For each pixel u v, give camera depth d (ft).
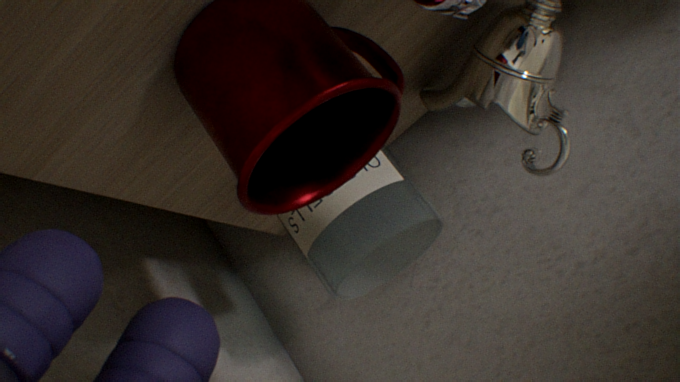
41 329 0.267
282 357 1.788
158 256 1.636
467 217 1.675
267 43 0.910
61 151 1.041
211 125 0.963
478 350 1.610
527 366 1.557
